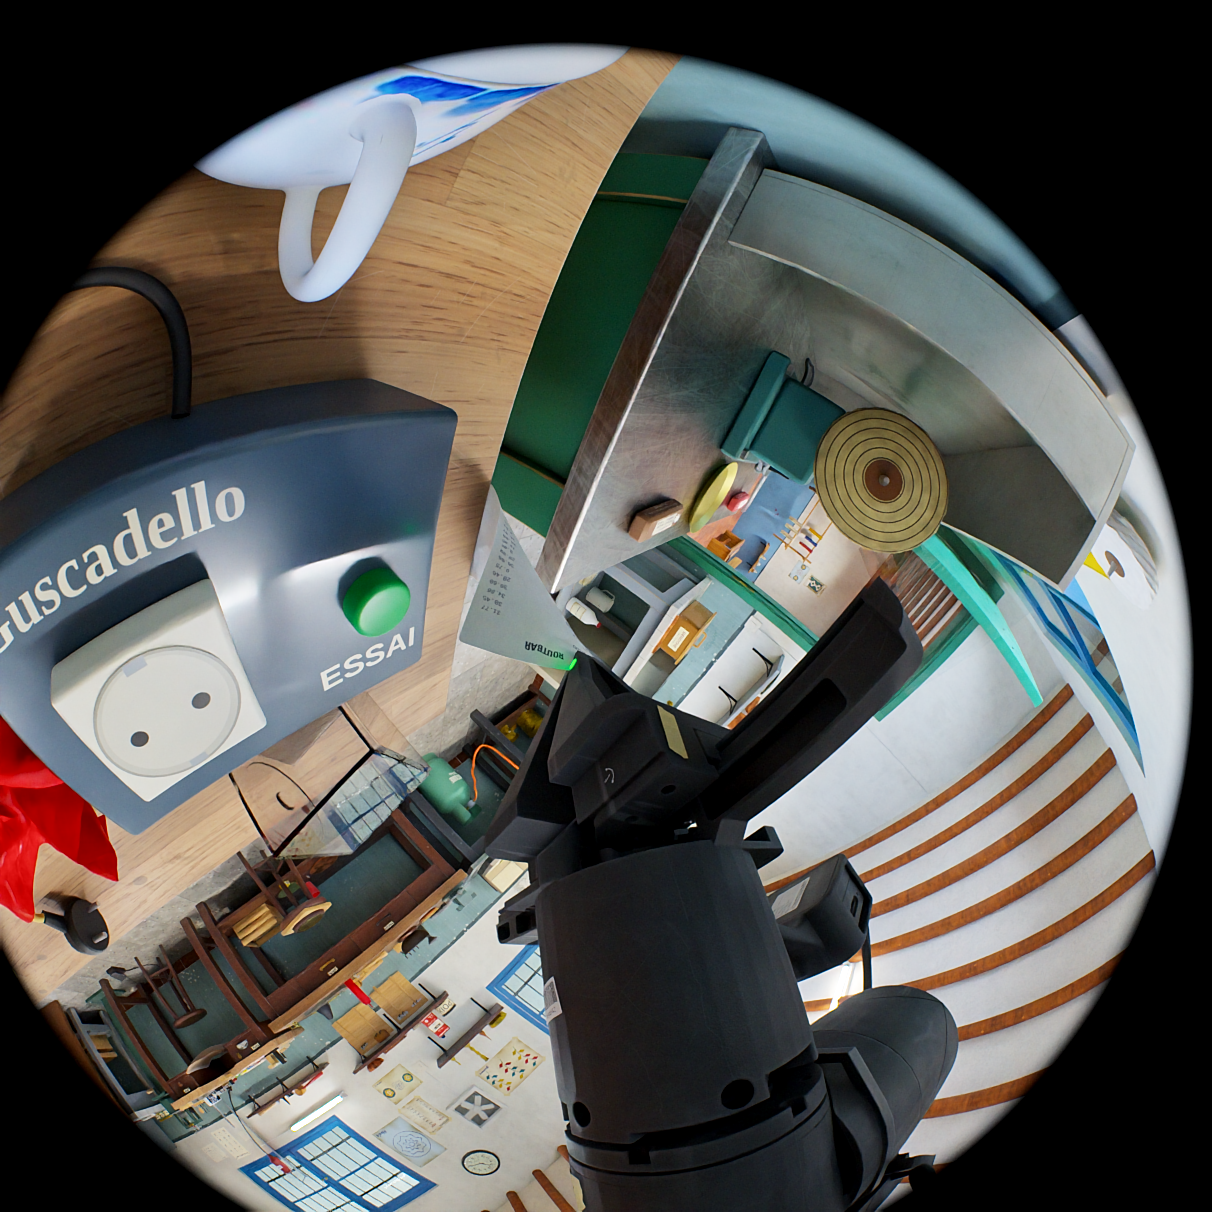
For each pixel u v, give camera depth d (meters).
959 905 0.896
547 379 0.313
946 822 1.355
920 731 1.607
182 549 0.052
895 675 0.051
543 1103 1.473
